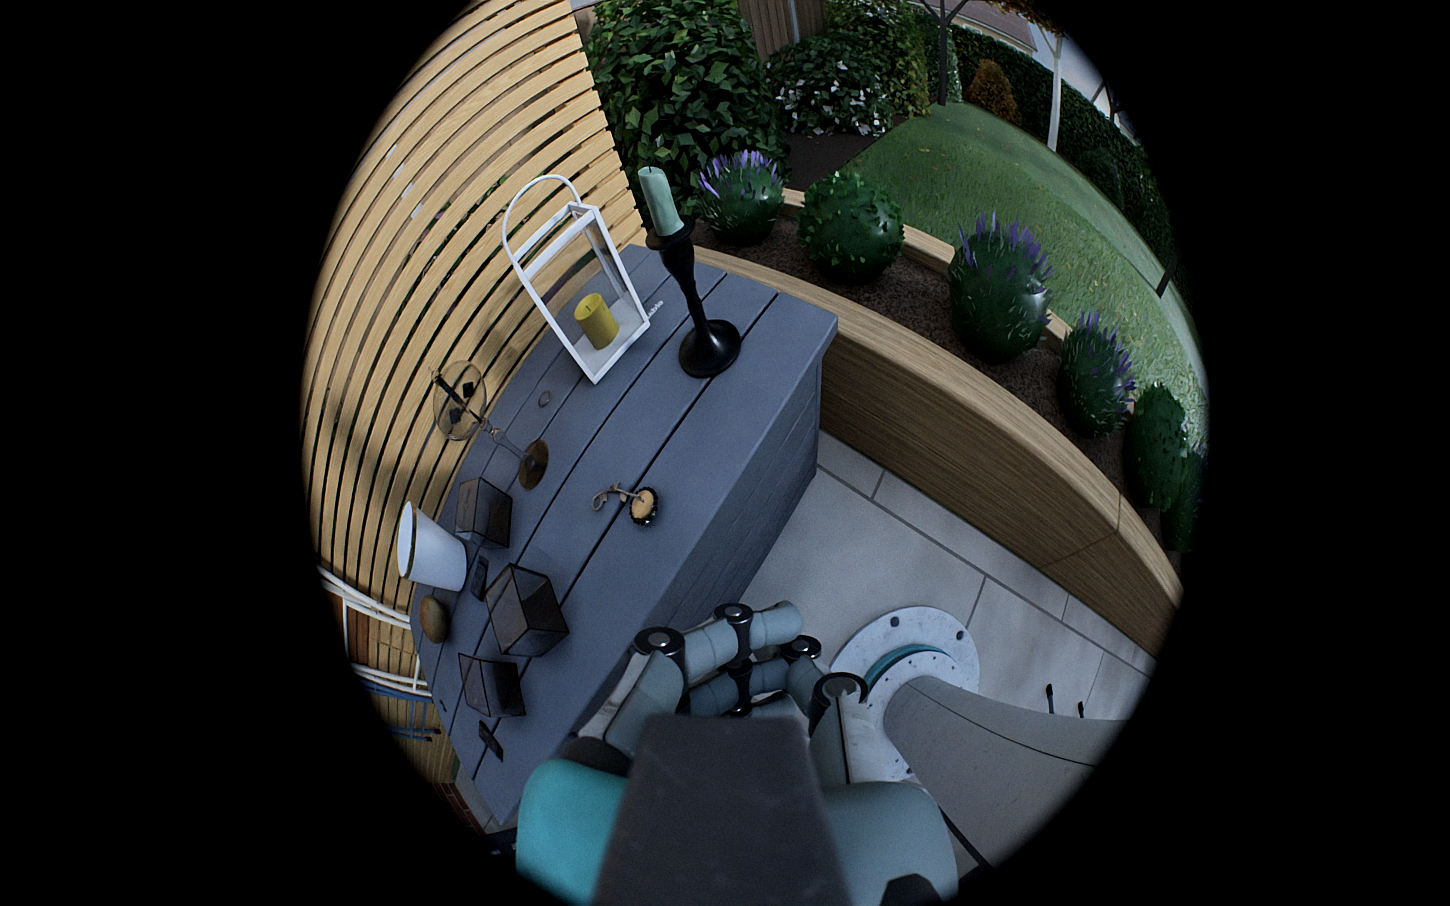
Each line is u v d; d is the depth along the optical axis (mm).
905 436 716
